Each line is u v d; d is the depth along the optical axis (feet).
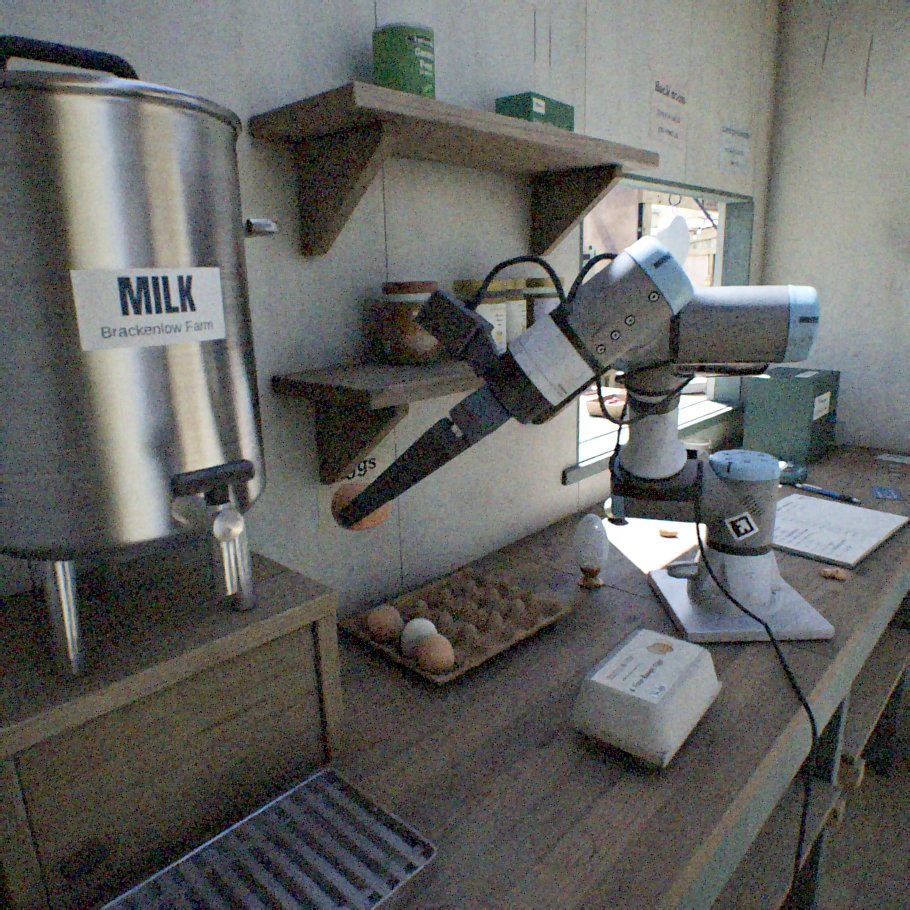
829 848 5.323
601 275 1.706
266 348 2.669
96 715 1.617
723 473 2.942
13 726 1.484
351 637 3.020
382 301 3.059
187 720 1.842
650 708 2.086
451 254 3.330
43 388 1.404
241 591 1.971
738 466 2.895
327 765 2.218
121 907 1.635
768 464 2.889
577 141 2.906
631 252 1.675
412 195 3.093
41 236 1.337
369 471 3.151
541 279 3.462
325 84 2.678
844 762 4.255
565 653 2.846
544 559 3.801
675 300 1.667
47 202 1.327
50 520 1.472
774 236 6.179
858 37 5.424
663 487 2.972
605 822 1.952
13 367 1.390
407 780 2.142
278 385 2.666
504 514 3.959
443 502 3.559
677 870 1.782
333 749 2.227
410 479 1.794
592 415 5.974
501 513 3.937
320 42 2.633
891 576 3.458
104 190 1.365
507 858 1.839
